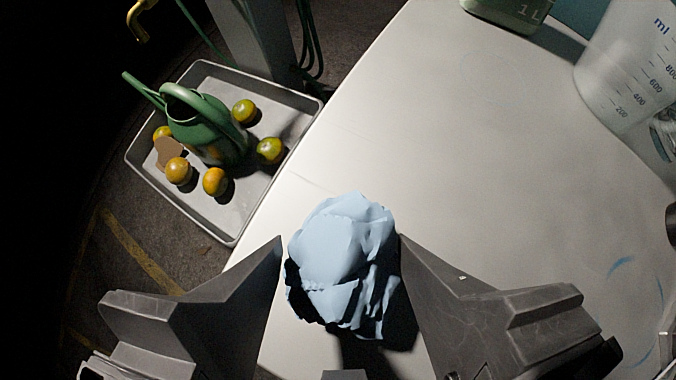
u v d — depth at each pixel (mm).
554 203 158
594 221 153
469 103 184
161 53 1491
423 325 94
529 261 146
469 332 63
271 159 644
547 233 152
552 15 237
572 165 168
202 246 1052
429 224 155
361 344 133
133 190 1137
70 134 1297
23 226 1016
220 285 73
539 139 175
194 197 658
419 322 98
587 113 187
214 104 537
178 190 665
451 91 187
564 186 163
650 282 132
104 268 988
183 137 526
